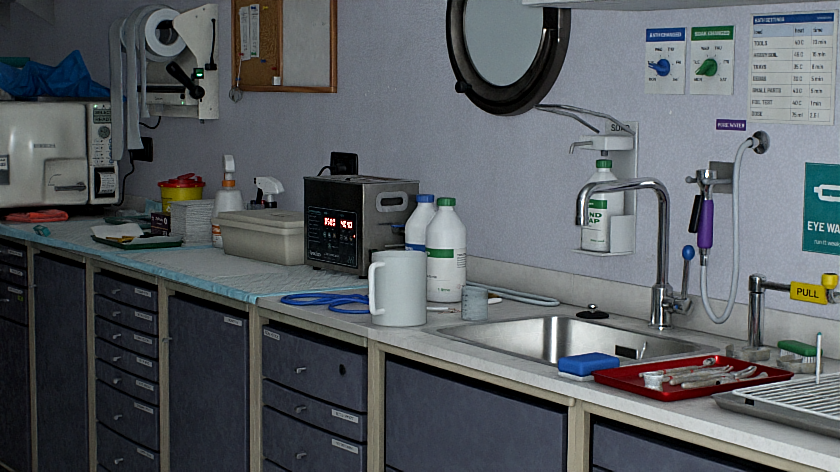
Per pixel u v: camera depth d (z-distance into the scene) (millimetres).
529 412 2328
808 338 2472
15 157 4656
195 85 4288
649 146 2799
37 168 4681
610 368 2253
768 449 1880
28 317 4419
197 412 3375
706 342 2580
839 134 2411
